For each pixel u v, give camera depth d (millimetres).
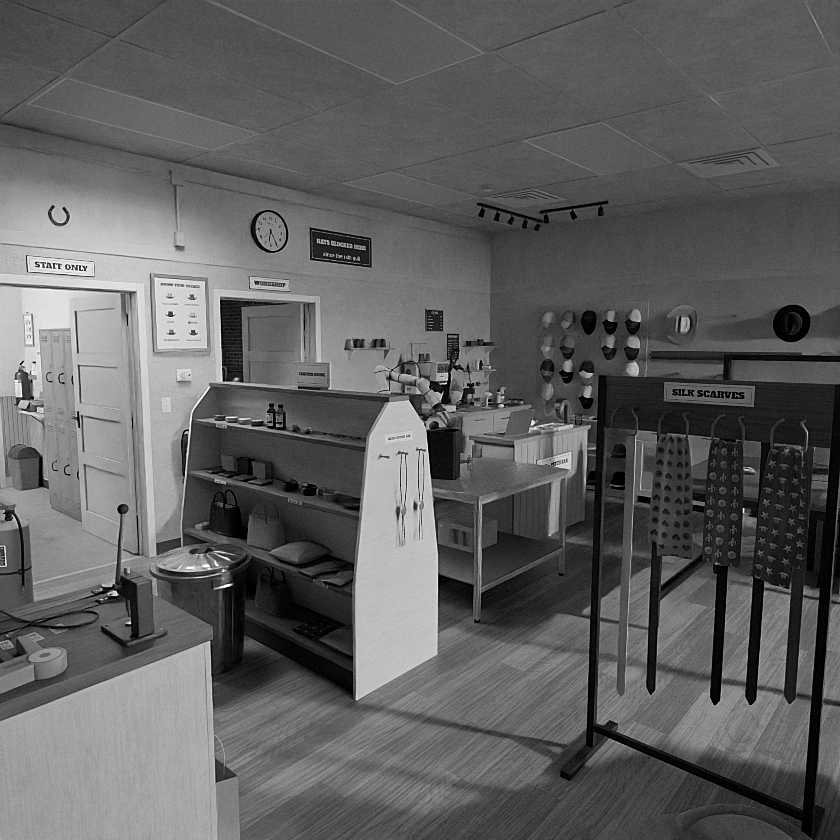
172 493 5105
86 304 5244
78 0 2580
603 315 7091
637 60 3112
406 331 7034
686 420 2203
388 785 2439
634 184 5553
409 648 3282
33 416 7409
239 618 3315
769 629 3778
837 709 2955
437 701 3010
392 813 2294
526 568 4230
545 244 7586
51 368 6101
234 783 2043
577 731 2781
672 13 2667
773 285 6047
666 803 2348
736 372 4541
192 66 3186
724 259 6308
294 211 5782
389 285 6779
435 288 7348
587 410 7415
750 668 2265
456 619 3900
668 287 6689
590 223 7193
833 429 1970
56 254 4338
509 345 8041
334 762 2571
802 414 2025
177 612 1859
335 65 3180
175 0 2568
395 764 2560
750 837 834
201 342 5175
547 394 7722
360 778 2477
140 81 3384
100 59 3121
